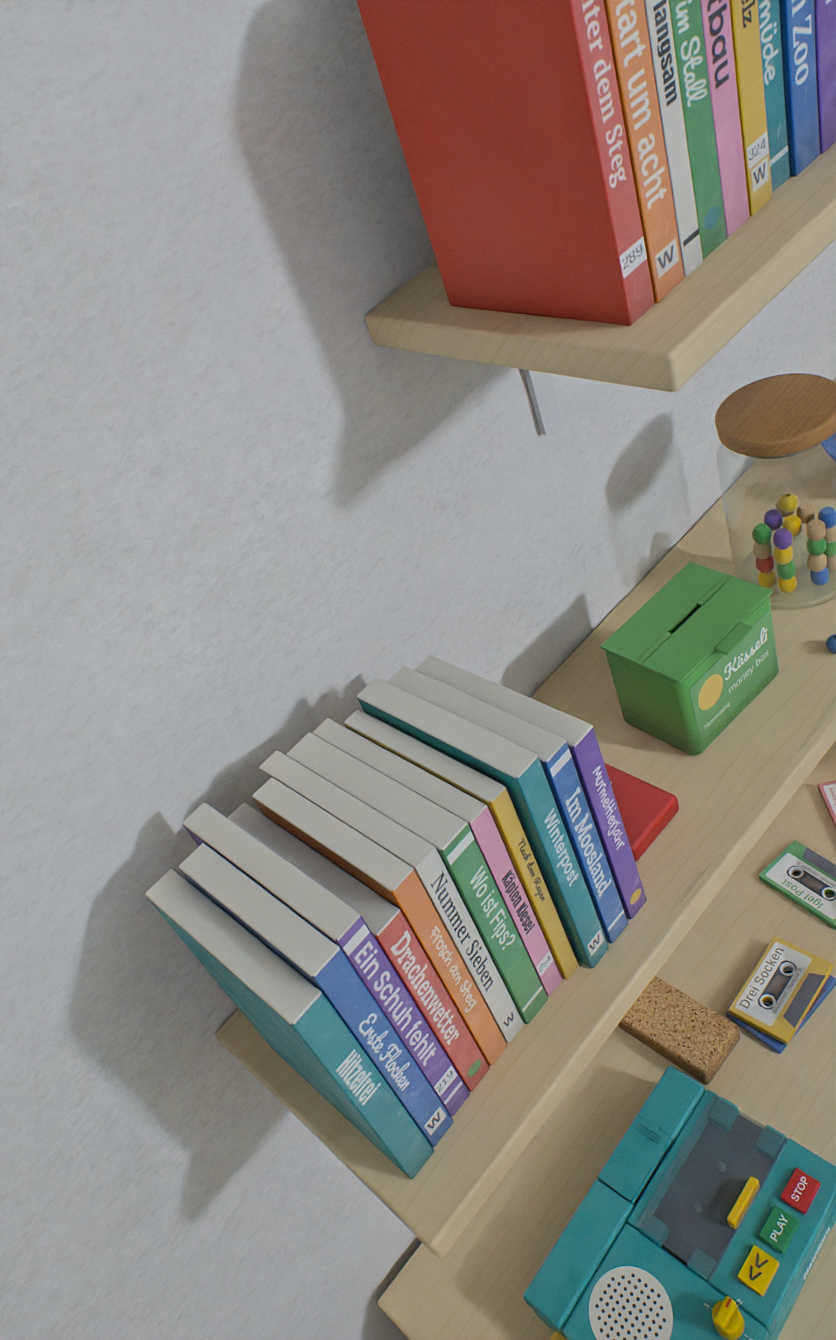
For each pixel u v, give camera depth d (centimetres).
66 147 52.4
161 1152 78.9
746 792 78.3
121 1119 75.1
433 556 79.0
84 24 51.3
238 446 64.3
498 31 48.9
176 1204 81.8
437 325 62.9
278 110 59.4
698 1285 91.7
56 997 67.9
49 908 65.4
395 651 79.4
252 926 57.5
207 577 65.7
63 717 61.9
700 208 55.9
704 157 54.9
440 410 74.8
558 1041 69.3
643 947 72.1
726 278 55.5
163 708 66.5
